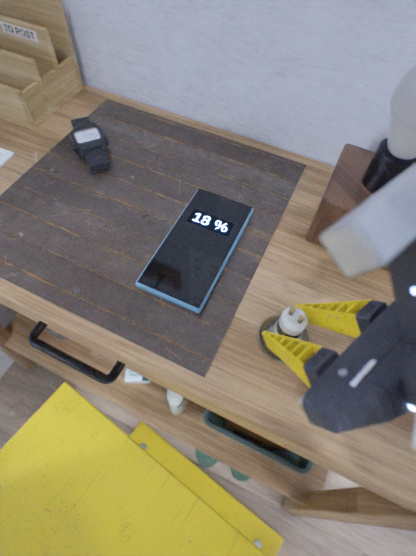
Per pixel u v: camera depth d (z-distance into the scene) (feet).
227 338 1.134
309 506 2.440
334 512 2.001
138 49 1.586
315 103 1.428
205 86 1.583
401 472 0.948
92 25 1.593
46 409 1.143
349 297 1.229
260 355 1.108
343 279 1.268
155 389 2.947
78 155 1.554
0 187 1.444
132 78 1.719
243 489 3.178
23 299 1.180
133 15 1.476
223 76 1.510
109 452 1.084
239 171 1.535
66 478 1.044
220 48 1.425
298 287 1.243
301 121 1.512
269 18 1.266
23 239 1.303
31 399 3.518
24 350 3.079
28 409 3.468
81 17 1.586
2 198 1.406
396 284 0.632
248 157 1.586
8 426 3.380
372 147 1.463
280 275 1.267
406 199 0.545
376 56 1.213
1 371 3.579
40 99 1.611
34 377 3.633
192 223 1.328
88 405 1.155
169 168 1.529
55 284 1.208
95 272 1.239
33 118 1.617
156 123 1.691
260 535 2.970
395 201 0.536
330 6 1.162
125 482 1.044
